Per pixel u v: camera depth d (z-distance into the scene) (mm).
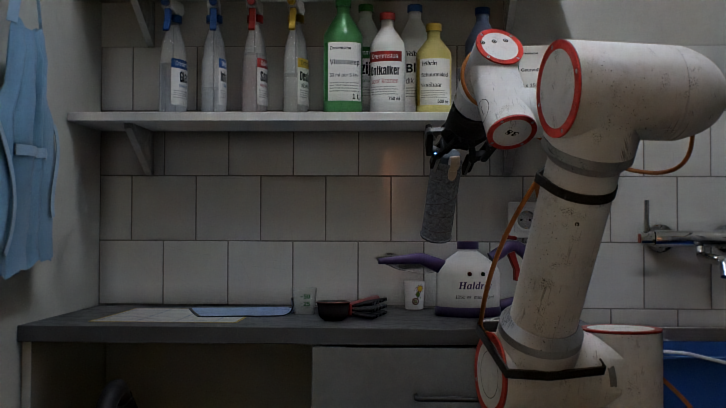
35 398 1886
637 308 2291
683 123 1191
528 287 1313
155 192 2342
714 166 2291
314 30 2342
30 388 1862
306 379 2320
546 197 1258
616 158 1194
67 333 1842
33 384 1876
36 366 1891
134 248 2340
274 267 2325
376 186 2320
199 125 2203
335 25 2159
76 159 2186
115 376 2339
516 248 2119
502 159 2309
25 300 1894
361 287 2314
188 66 2347
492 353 1372
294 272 2322
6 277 1685
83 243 2235
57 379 2006
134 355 2339
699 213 2290
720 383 1919
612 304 2293
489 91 1589
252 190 2332
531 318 1322
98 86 2342
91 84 2289
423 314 2119
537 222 1281
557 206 1246
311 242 2322
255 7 2182
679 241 2220
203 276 2331
